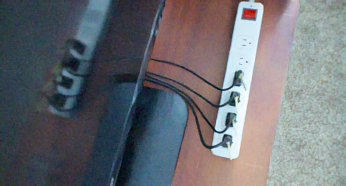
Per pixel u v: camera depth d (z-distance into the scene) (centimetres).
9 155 22.2
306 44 117.2
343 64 113.6
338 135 107.2
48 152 27.3
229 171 52.9
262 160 52.4
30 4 20.9
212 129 50.7
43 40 23.1
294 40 118.4
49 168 28.0
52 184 29.2
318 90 112.7
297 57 116.7
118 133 44.8
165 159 53.5
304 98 112.3
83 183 36.3
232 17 60.1
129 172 53.6
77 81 29.6
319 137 108.1
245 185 51.9
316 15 120.0
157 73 59.7
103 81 35.5
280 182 106.5
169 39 61.1
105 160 41.9
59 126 28.1
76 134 31.8
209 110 56.1
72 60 27.8
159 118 55.5
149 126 55.3
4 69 19.9
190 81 58.2
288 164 107.5
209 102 51.3
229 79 53.7
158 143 54.3
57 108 27.1
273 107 54.4
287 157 108.0
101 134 38.5
